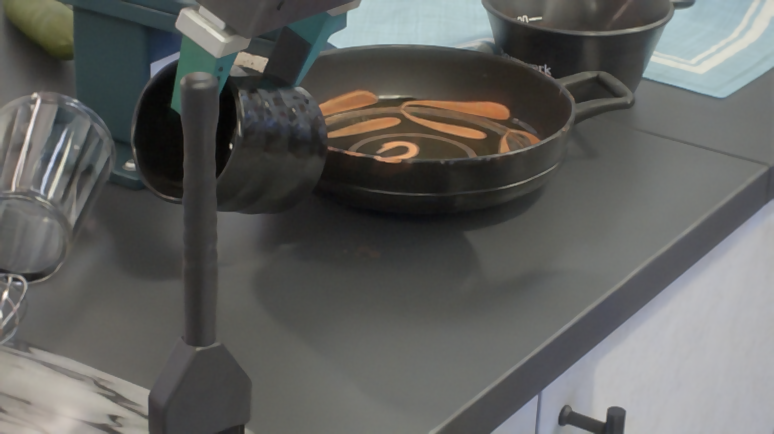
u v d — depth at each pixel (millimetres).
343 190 1082
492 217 1128
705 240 1149
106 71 1169
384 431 907
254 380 946
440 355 976
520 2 1344
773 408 1416
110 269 1048
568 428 1091
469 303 1028
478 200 1084
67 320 994
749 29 1436
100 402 918
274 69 1054
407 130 1202
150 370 951
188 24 944
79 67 1180
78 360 957
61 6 1316
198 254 777
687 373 1236
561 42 1248
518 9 1343
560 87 1174
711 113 1291
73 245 1073
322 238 1094
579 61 1256
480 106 1223
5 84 1290
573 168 1198
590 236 1110
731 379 1315
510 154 1076
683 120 1278
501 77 1216
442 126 1209
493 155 1072
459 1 1447
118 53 1158
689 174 1196
